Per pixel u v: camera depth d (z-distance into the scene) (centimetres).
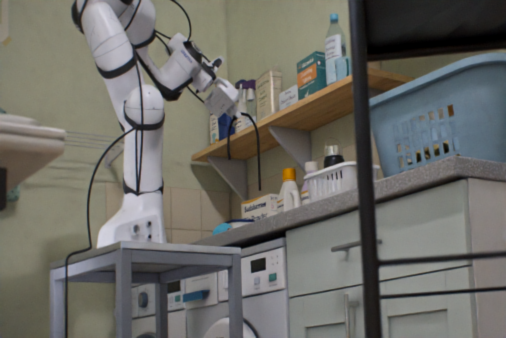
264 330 239.4
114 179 339.7
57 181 324.7
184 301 272.3
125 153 228.5
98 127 338.6
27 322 309.8
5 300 306.0
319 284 219.8
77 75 336.1
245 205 335.6
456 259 73.7
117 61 228.8
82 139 333.6
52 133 83.7
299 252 228.0
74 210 327.3
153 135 226.4
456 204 180.8
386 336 197.2
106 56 228.9
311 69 302.9
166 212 352.1
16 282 309.4
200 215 362.3
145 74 355.5
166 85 270.1
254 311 244.3
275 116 306.3
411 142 223.5
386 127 230.4
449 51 117.5
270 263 237.9
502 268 183.9
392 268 196.7
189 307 276.2
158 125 225.5
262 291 240.7
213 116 360.7
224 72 381.1
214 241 261.8
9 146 81.0
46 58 329.0
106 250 206.1
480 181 183.4
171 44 276.6
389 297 113.8
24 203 315.4
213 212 366.6
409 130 223.7
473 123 206.9
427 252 187.4
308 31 330.8
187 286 278.1
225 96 277.9
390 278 197.2
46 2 332.3
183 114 364.4
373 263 73.9
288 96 318.1
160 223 224.9
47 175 322.5
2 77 317.0
